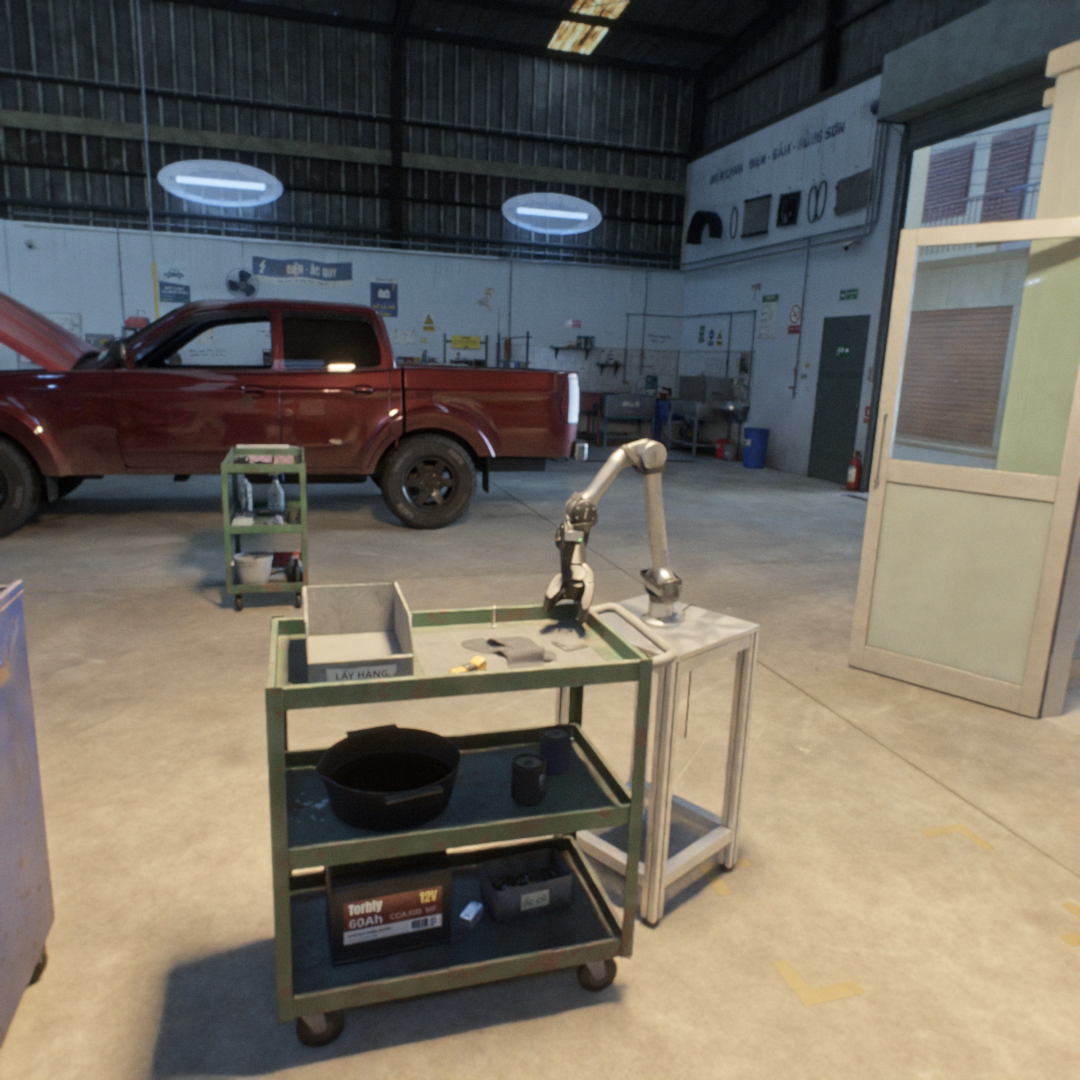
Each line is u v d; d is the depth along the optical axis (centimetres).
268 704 145.5
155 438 595.7
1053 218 333.9
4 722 156.9
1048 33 672.8
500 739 205.4
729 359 1266.5
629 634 206.8
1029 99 733.6
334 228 1238.5
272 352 617.2
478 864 211.1
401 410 641.1
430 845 161.4
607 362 1398.0
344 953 174.1
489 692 157.8
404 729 191.5
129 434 590.9
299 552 494.0
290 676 161.4
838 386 1016.4
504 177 1291.9
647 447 202.1
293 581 454.1
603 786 188.1
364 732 188.8
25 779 167.8
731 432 1266.8
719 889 224.7
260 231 1198.6
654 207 1389.1
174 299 1189.3
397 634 183.4
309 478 684.6
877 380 931.9
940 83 785.1
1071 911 221.0
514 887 195.9
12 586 164.5
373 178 1253.4
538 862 203.6
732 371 1258.9
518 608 199.1
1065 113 327.4
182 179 1160.9
